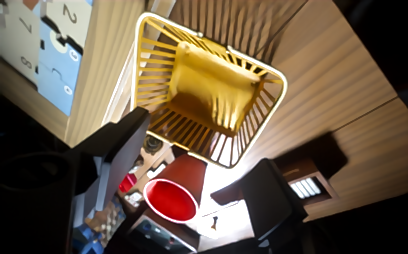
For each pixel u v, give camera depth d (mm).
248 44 192
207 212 384
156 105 273
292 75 195
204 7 186
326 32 168
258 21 179
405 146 199
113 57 199
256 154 265
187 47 208
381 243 693
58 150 360
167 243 502
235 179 306
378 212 443
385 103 185
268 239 69
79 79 231
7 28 231
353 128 206
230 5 179
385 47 672
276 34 180
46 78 248
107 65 207
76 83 239
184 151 307
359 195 250
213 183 329
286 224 64
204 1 183
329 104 200
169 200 287
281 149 248
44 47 227
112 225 433
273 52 189
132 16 169
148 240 529
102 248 398
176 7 194
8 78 273
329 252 52
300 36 175
